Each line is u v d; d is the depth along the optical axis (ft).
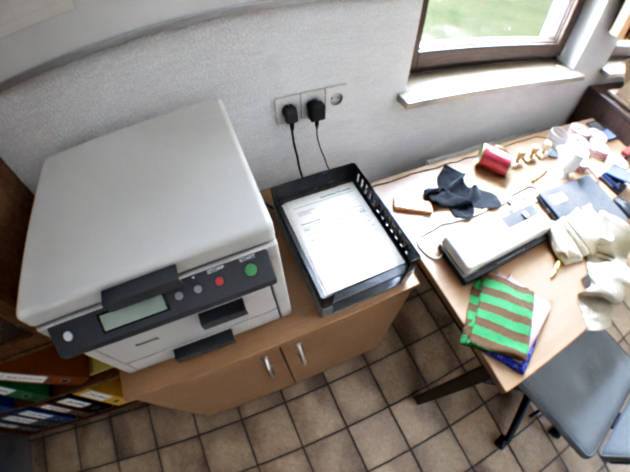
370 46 2.445
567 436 2.564
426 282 5.251
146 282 1.335
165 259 1.367
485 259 2.434
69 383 2.742
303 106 2.643
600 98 4.093
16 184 1.864
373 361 4.514
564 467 3.461
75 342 1.365
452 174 3.293
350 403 4.175
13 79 1.420
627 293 5.017
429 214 2.971
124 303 1.316
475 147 4.097
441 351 4.576
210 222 1.478
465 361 4.473
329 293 2.335
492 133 4.245
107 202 1.561
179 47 1.859
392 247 2.564
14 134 1.702
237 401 3.657
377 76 2.728
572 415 2.632
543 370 2.922
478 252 2.466
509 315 2.299
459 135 3.963
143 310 1.454
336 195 2.881
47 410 3.118
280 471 3.654
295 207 2.799
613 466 3.344
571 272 2.604
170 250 1.387
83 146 1.860
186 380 2.183
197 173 1.671
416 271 5.373
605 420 2.562
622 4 2.823
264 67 2.247
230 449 3.794
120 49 1.687
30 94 1.583
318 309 2.416
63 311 1.287
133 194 1.590
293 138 2.791
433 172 3.316
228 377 2.628
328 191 2.909
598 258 2.674
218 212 1.513
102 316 1.400
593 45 3.461
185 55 1.921
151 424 3.919
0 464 3.229
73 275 1.302
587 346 3.069
